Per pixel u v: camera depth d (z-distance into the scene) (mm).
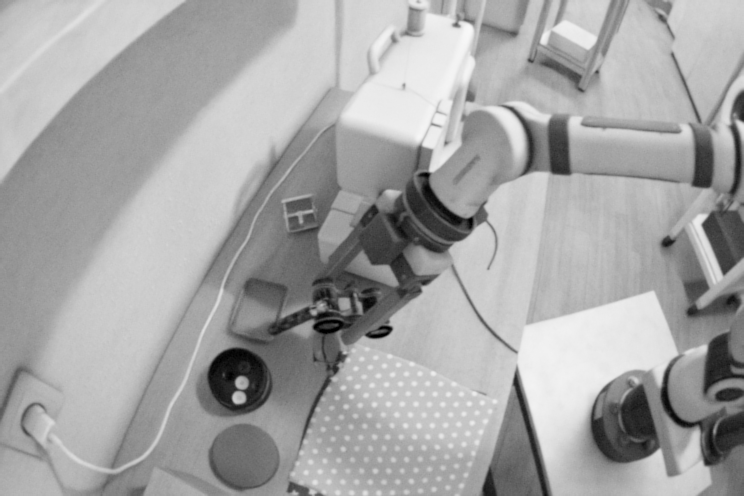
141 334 466
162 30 332
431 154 396
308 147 725
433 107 421
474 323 574
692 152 225
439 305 586
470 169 321
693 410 429
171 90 387
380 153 418
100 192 336
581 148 272
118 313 411
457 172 328
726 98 1702
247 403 470
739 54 1566
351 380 524
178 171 454
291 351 542
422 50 478
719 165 214
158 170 416
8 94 55
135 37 86
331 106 793
